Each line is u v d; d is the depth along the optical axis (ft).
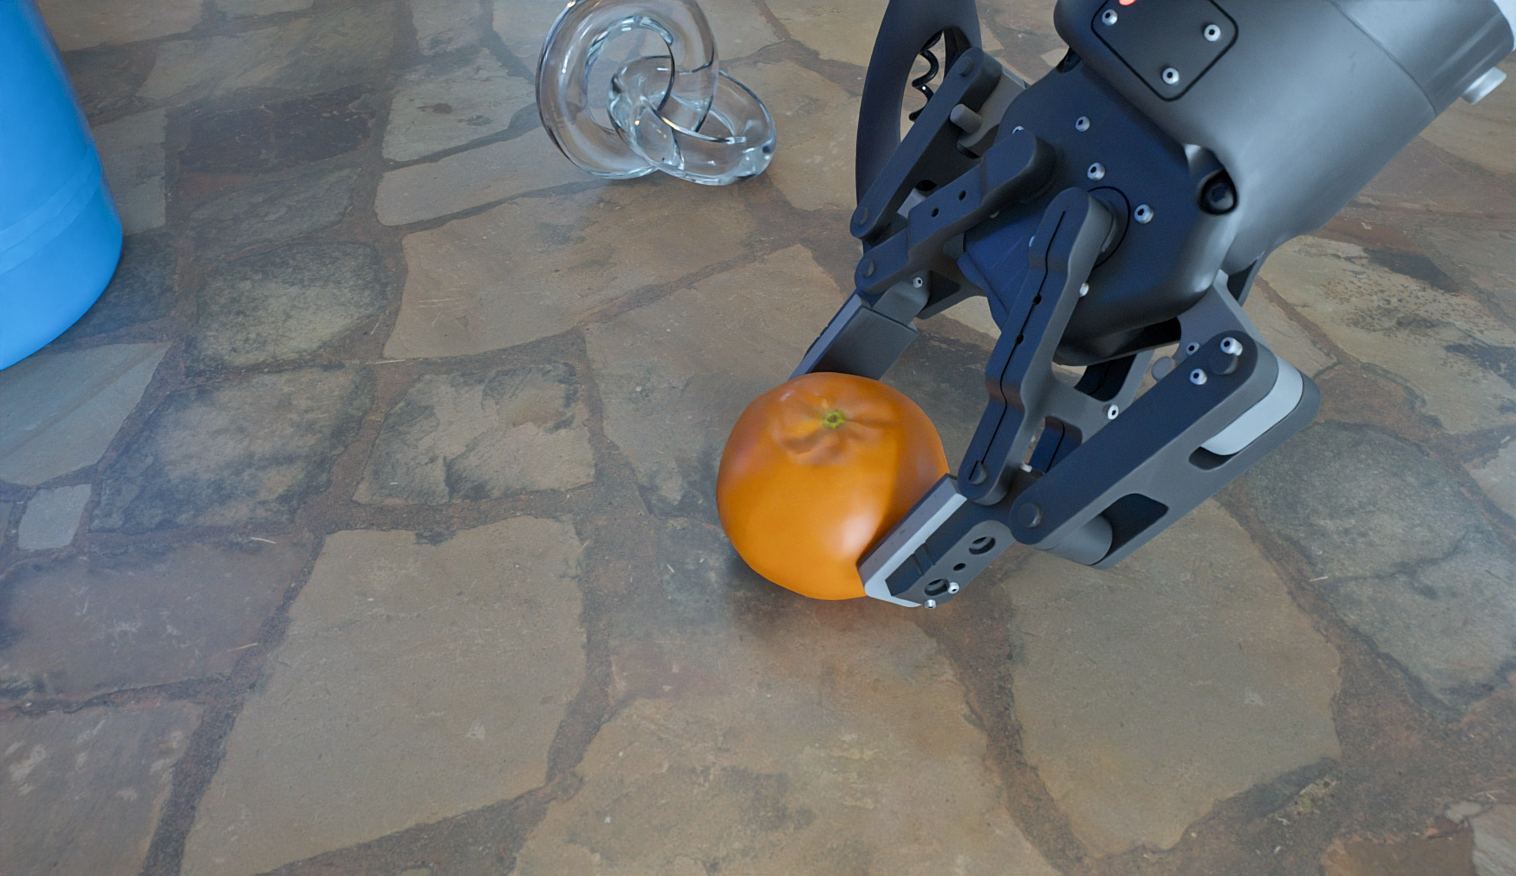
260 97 1.595
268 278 1.246
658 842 0.739
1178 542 0.919
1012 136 0.731
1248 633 0.848
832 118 1.487
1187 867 0.712
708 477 0.991
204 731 0.810
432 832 0.748
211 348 1.154
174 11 1.865
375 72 1.639
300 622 0.884
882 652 0.846
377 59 1.673
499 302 1.198
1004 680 0.824
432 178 1.399
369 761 0.790
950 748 0.784
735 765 0.779
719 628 0.867
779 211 1.319
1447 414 1.023
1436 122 1.447
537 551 0.932
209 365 1.132
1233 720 0.792
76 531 0.964
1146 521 0.645
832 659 0.842
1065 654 0.840
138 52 1.740
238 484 1.002
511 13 1.786
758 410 0.837
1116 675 0.824
